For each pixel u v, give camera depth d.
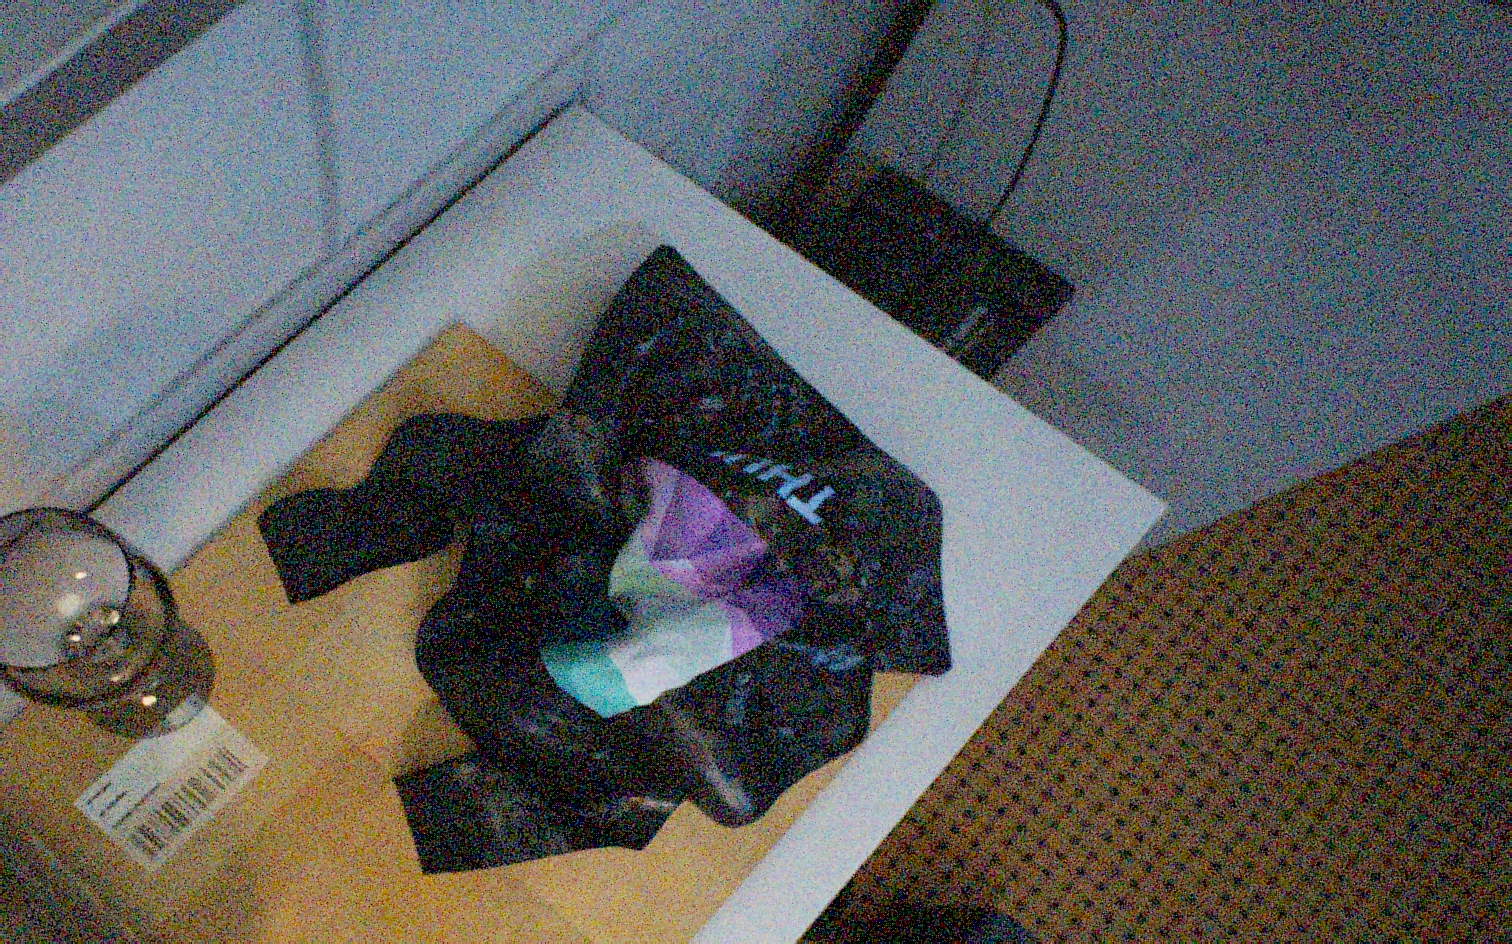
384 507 0.506
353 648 0.495
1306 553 1.355
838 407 0.541
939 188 1.081
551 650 0.433
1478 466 1.393
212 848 0.469
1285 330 0.960
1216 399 1.061
